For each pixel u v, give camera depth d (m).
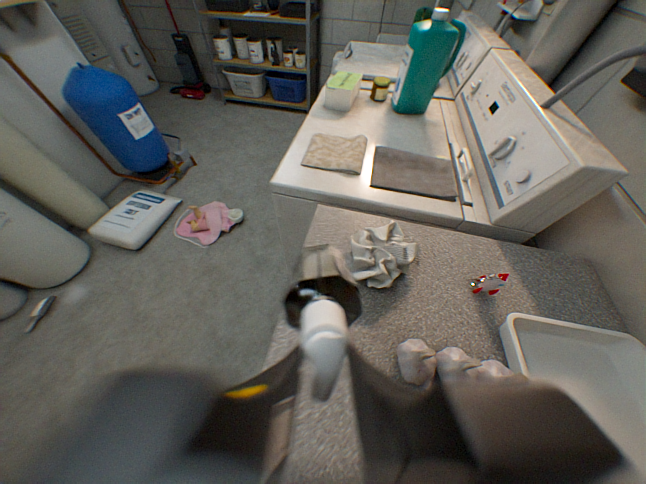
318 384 0.107
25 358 1.095
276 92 2.531
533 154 0.436
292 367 0.097
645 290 0.354
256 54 2.263
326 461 0.269
